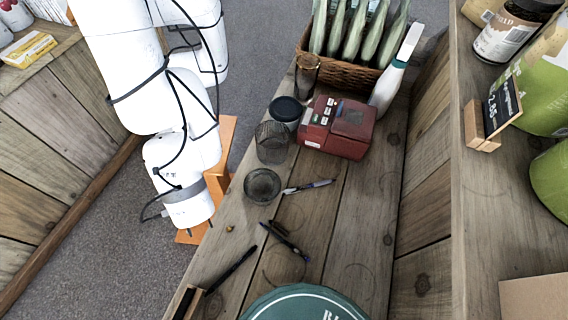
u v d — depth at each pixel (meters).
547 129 0.356
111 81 0.311
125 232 1.189
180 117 0.362
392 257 0.543
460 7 0.557
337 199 0.609
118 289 1.066
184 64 0.527
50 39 0.886
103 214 1.231
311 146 0.667
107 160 1.309
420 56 0.931
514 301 0.243
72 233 1.180
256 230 0.565
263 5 2.248
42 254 1.083
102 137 1.237
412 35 0.541
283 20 2.134
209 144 0.404
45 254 1.096
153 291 1.065
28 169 0.961
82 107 1.093
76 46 0.996
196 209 0.428
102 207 1.249
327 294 0.304
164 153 0.378
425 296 0.389
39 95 0.922
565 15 0.306
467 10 0.526
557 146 0.312
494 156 0.353
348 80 0.785
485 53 0.446
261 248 0.546
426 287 0.394
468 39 0.495
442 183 0.444
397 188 0.629
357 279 0.519
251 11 2.193
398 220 0.589
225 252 0.539
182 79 0.350
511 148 0.361
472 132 0.352
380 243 0.558
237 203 0.597
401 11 0.650
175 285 1.079
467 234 0.294
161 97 0.334
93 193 1.244
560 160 0.297
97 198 1.272
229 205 0.594
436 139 0.527
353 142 0.598
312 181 0.633
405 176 0.638
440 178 0.456
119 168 1.359
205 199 0.438
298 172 0.645
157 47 0.323
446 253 0.371
